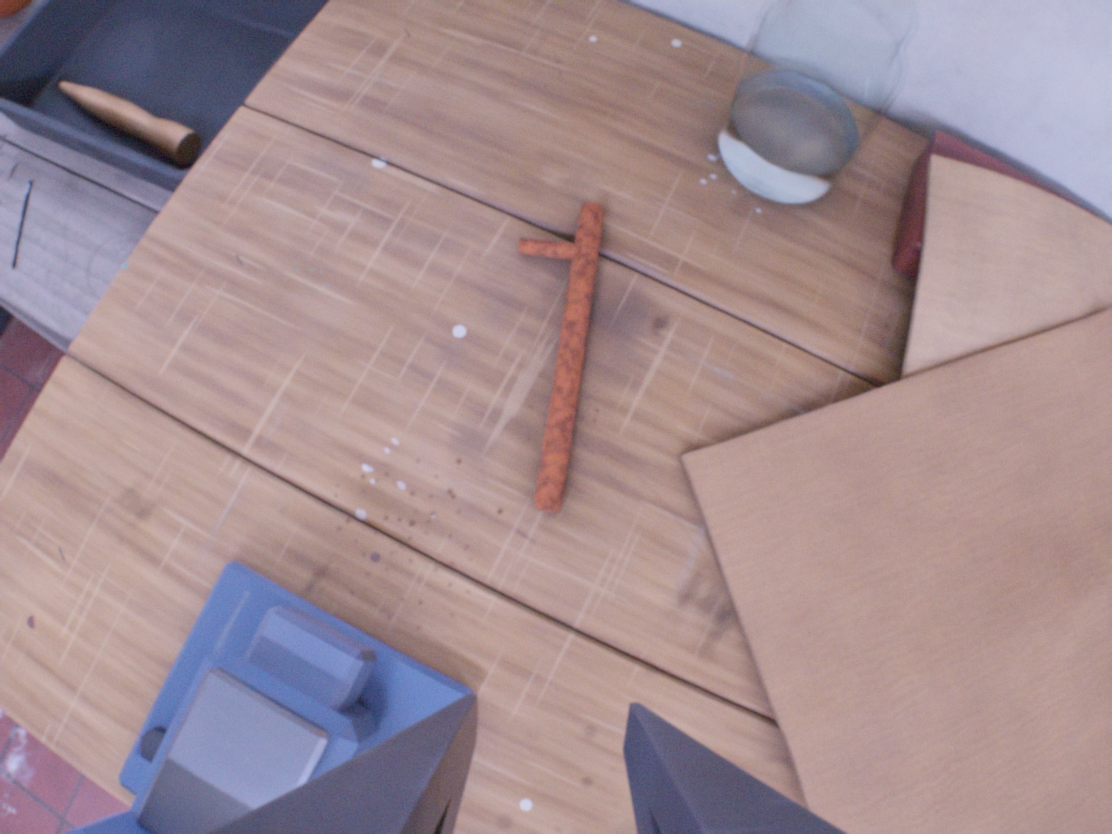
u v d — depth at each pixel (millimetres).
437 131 383
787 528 323
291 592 312
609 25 411
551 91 394
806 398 348
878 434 334
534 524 325
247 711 230
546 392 343
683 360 351
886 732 293
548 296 357
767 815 74
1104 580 314
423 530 322
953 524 323
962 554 319
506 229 367
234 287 352
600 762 297
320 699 248
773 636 309
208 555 314
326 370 342
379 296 354
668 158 384
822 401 348
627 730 110
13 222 469
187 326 345
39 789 1044
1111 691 302
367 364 343
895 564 317
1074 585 314
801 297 364
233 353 342
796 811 75
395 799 75
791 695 299
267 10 505
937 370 336
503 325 352
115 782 282
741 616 312
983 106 381
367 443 332
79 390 333
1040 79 344
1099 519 326
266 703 232
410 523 322
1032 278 334
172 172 422
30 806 1033
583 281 346
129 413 331
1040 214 339
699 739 301
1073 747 293
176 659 291
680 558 324
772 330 359
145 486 321
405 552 319
